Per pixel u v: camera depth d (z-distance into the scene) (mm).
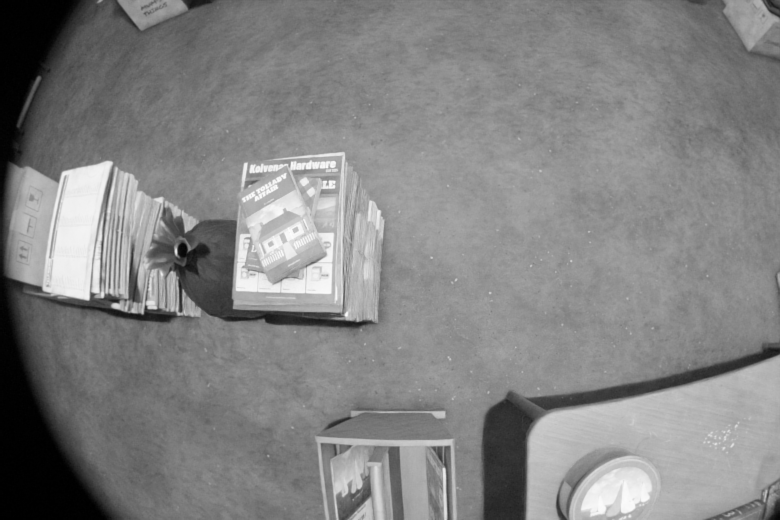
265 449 902
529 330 992
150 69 1238
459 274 1029
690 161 1119
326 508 622
